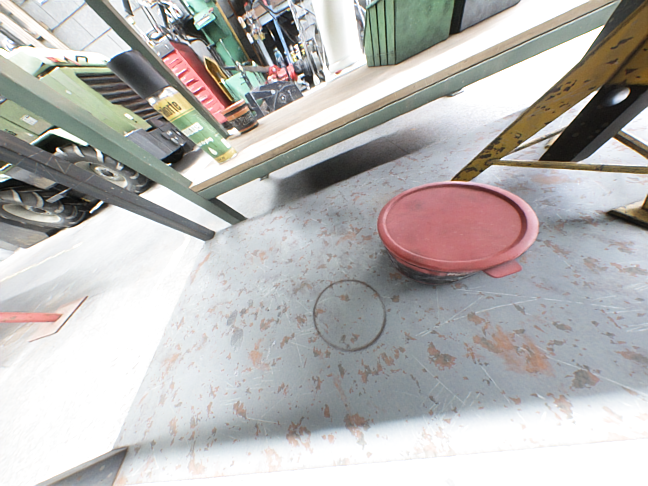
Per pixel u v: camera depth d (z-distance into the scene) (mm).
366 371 153
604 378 109
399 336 161
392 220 145
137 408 206
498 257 98
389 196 286
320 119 352
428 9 358
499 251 102
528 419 110
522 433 107
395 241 131
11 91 215
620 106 131
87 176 248
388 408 134
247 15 1785
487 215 119
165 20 1247
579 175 197
